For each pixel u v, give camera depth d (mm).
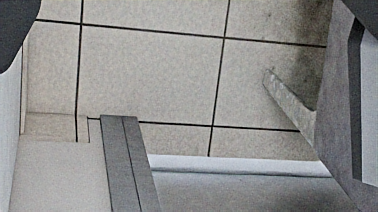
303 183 1364
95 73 1229
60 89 1224
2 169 732
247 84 1305
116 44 1218
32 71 1201
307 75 1327
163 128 1298
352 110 84
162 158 1318
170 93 1275
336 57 935
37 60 1196
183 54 1254
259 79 1307
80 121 1218
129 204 959
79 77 1225
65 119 1216
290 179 1372
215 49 1265
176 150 1321
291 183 1356
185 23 1233
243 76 1297
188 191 1254
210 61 1271
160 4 1210
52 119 1207
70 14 1181
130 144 1151
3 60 134
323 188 1357
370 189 832
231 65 1283
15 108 954
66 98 1233
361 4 65
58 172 1042
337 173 935
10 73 795
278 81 1227
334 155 943
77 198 976
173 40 1240
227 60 1278
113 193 981
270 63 1300
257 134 1349
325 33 1304
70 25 1188
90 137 1182
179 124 1305
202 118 1309
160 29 1227
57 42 1193
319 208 1273
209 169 1348
